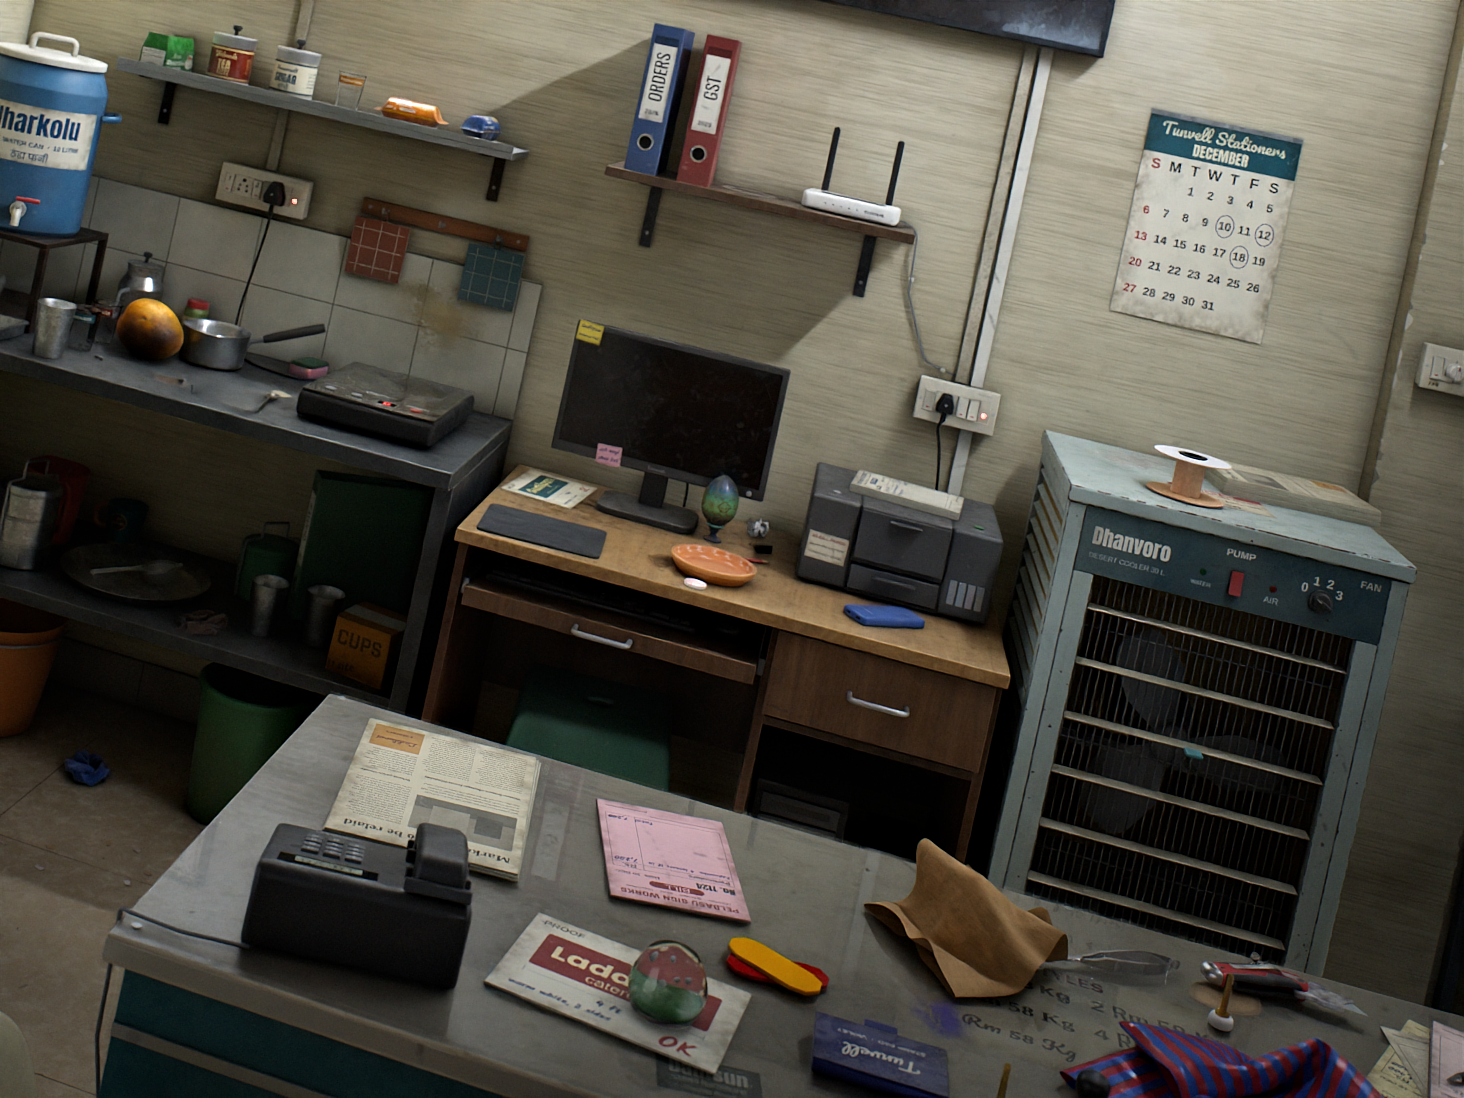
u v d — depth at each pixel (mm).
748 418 3521
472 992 1505
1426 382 3357
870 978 1672
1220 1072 1531
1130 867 3446
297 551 3727
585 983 1545
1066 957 1742
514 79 3847
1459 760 3343
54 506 3621
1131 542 3019
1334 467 3490
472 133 3734
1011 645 3416
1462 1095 1626
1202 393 3545
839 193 3703
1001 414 3617
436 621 3404
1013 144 3632
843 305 3689
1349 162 3516
